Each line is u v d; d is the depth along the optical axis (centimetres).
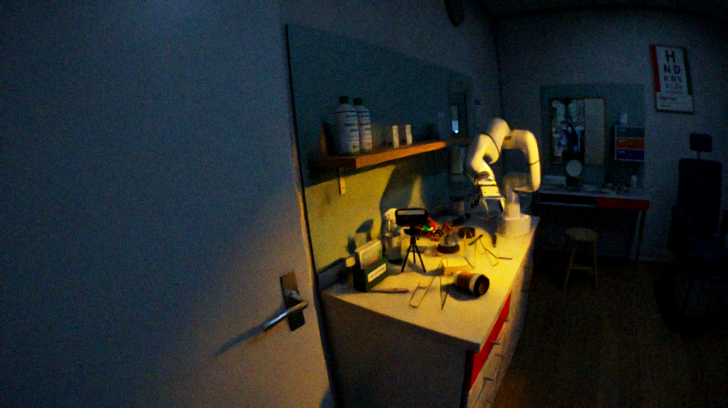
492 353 89.5
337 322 98.3
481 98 231.4
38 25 24.1
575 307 185.6
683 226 145.9
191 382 48.1
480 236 129.0
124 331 39.2
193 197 48.5
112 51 35.1
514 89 274.3
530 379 134.4
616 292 187.5
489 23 258.1
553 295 207.3
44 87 27.7
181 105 45.3
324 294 97.7
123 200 39.5
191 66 45.7
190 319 48.6
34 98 26.7
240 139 54.6
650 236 211.0
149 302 42.9
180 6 42.0
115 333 38.0
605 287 198.5
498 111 279.2
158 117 42.6
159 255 44.3
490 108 254.3
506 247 115.3
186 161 47.1
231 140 53.2
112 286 38.1
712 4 80.9
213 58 48.5
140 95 39.9
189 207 48.1
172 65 43.1
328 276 101.2
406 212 101.7
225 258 53.9
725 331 83.5
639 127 191.5
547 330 170.2
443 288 92.0
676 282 145.7
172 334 45.8
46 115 28.8
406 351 81.0
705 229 131.0
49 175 30.2
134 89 39.0
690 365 86.7
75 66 31.0
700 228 134.5
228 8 48.9
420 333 75.2
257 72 55.7
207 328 51.1
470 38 209.8
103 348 36.1
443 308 81.2
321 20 92.4
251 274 58.3
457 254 115.6
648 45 175.0
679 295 134.4
